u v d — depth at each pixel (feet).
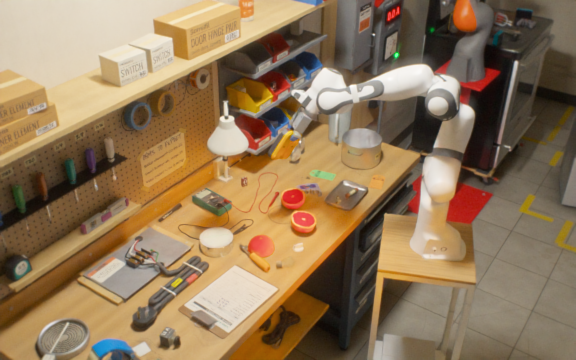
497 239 13.645
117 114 7.904
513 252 13.294
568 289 12.391
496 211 14.490
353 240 9.694
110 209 8.052
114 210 8.150
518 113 15.036
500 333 11.412
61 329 7.292
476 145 14.794
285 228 9.003
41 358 7.007
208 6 8.183
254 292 7.899
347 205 9.467
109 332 7.337
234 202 9.505
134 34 7.826
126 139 8.176
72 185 7.442
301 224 8.795
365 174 10.202
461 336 8.577
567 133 17.578
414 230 8.915
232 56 9.212
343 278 10.427
